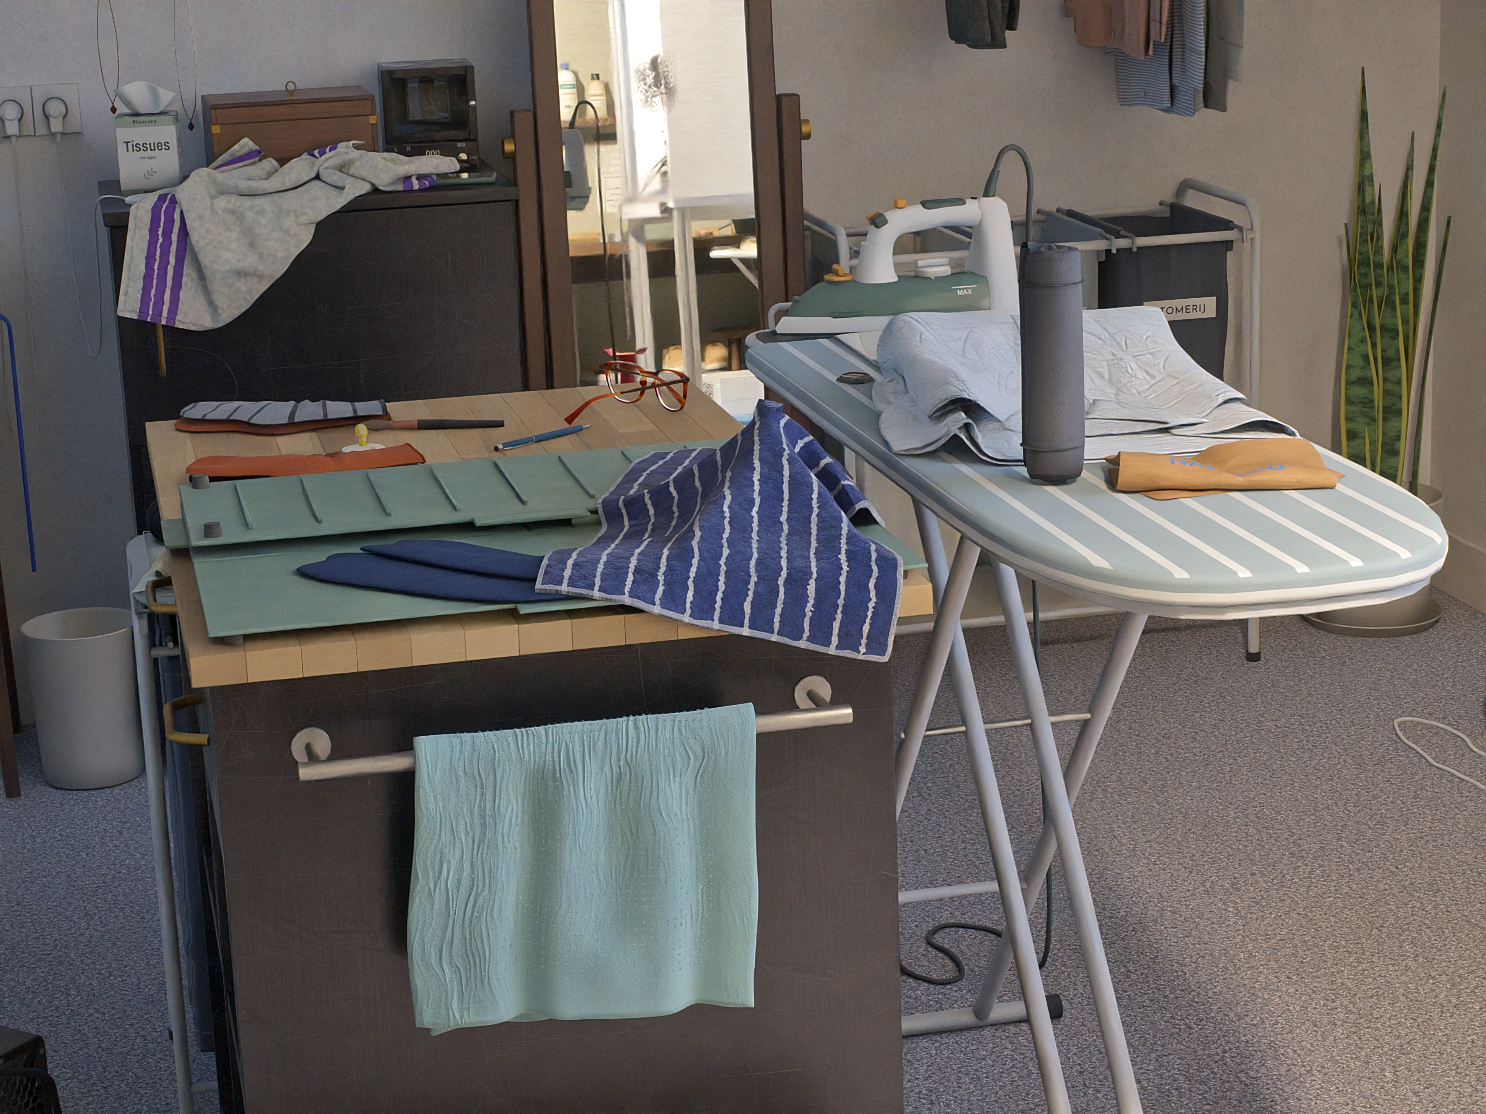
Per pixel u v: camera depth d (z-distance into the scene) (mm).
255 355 4504
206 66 4802
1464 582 5371
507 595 2293
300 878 2325
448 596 2307
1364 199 5004
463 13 4879
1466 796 4364
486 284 4561
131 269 4402
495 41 4902
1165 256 4898
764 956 2434
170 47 4782
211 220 4408
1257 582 2232
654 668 2352
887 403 2856
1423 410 5183
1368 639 5178
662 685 2357
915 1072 3492
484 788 2256
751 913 2329
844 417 2854
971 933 3911
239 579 2397
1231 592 2230
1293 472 2482
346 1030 2364
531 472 2672
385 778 2321
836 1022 2464
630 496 2515
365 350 4542
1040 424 2512
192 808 3292
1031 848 4217
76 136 4781
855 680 2395
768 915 2426
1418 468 5206
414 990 2282
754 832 2313
